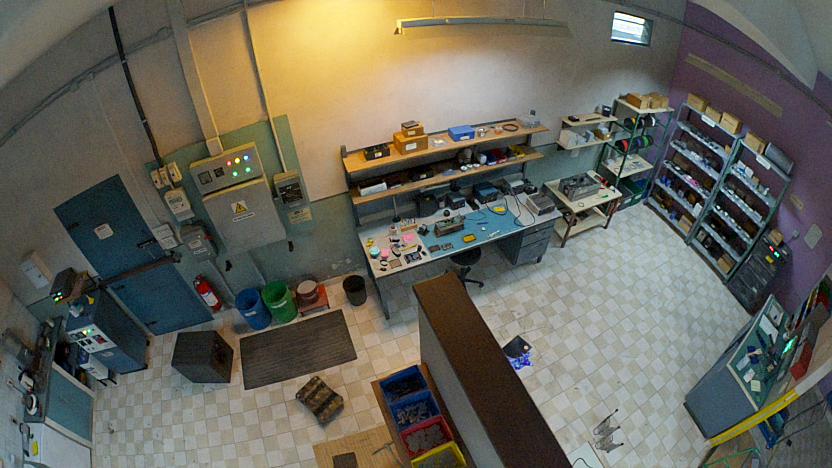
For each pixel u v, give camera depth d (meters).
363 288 3.369
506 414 0.725
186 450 2.229
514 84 2.867
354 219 3.220
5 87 0.833
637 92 3.515
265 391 2.785
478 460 0.928
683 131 3.725
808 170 1.787
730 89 2.667
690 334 2.854
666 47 3.137
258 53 1.922
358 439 1.727
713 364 2.510
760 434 1.671
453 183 3.148
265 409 2.649
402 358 3.056
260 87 2.092
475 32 1.685
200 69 1.803
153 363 2.884
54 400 1.654
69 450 1.521
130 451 2.058
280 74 2.092
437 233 3.094
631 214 4.388
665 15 2.733
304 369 2.969
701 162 3.317
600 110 3.494
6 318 1.492
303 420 2.595
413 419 1.113
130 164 1.947
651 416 2.308
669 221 4.243
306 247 3.239
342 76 2.289
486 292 3.568
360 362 3.034
